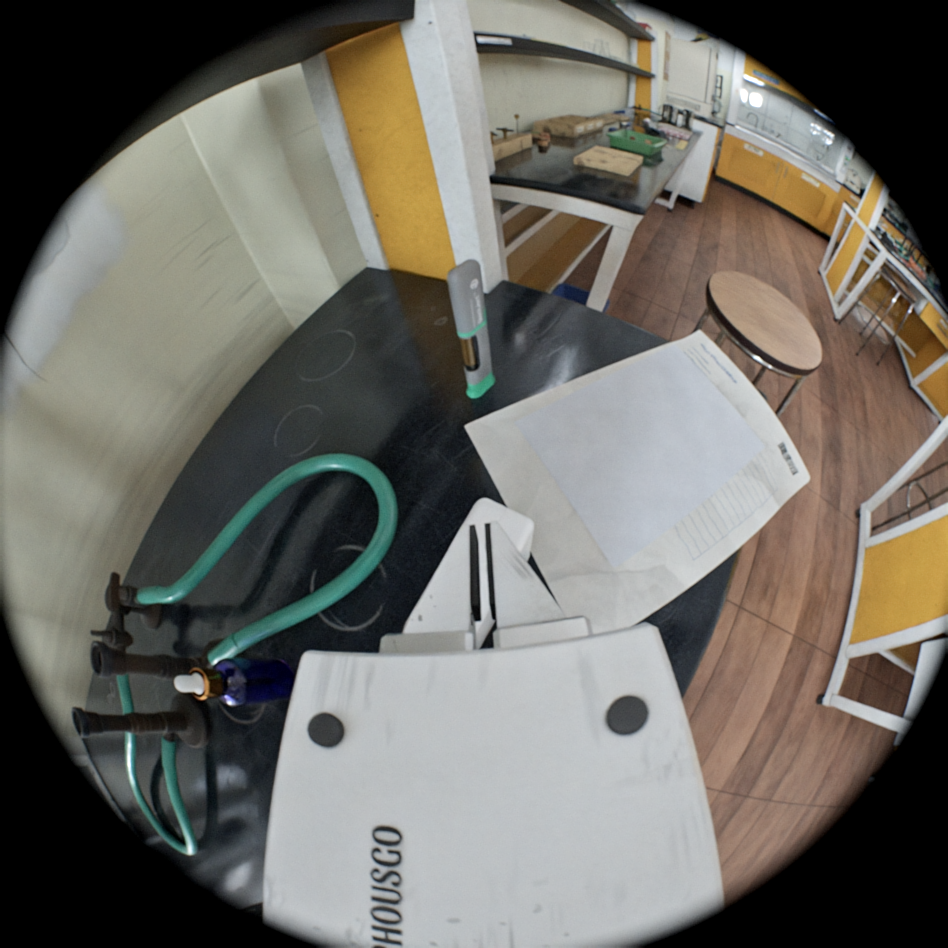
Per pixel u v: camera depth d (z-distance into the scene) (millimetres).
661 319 1442
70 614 321
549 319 365
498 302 383
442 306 389
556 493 281
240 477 318
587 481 282
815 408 1174
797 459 265
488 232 334
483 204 300
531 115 845
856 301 1183
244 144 238
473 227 314
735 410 297
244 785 184
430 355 356
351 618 253
